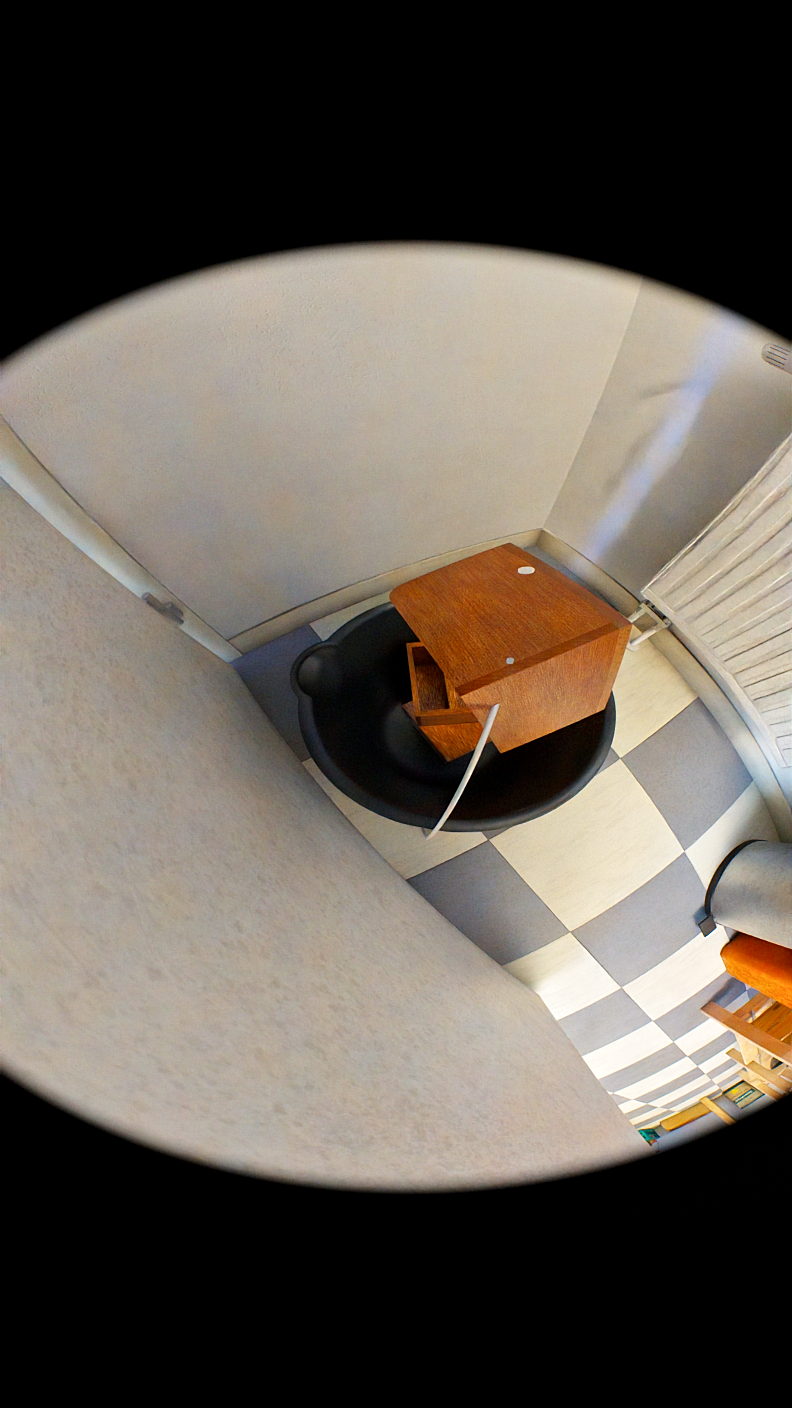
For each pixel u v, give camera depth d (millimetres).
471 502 478
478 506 496
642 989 389
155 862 114
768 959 255
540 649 135
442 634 157
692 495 300
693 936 428
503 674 136
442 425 274
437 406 234
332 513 387
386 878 412
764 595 275
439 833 523
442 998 189
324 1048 69
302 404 180
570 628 134
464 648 149
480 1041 139
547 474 448
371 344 107
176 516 262
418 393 204
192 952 83
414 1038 110
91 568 212
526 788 375
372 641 410
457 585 171
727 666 409
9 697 82
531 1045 166
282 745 515
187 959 78
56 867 63
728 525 245
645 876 487
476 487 438
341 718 419
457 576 174
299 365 119
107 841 97
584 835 517
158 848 123
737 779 539
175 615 389
